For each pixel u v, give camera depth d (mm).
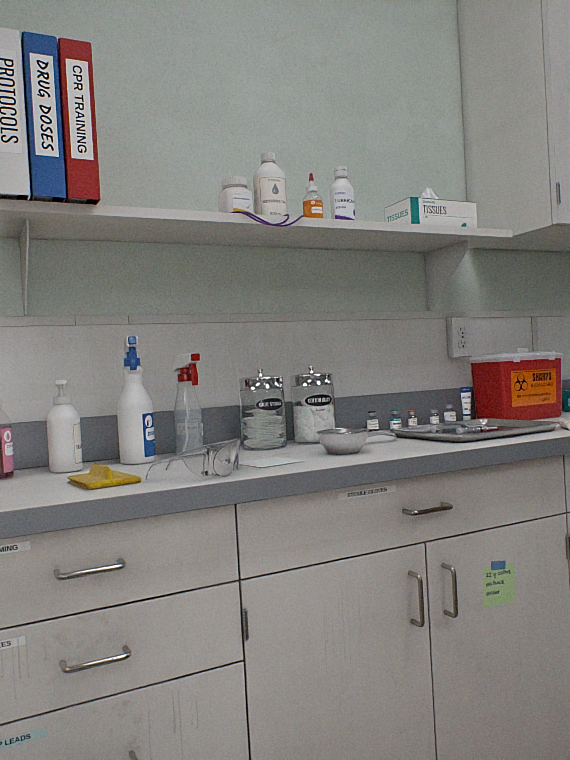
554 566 1473
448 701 1336
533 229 1770
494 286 2039
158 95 1574
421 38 1924
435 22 1947
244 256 1668
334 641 1220
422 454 1289
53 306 1463
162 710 1075
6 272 1421
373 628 1258
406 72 1899
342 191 1625
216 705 1116
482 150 1922
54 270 1465
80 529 1021
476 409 1913
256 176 1537
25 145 1180
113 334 1521
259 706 1151
